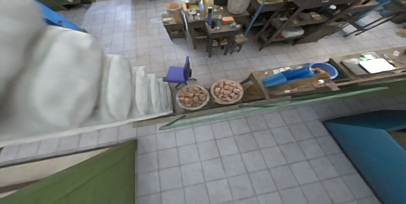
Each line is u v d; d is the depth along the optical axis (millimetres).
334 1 1264
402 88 769
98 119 524
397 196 1078
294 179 1343
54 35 397
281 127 1611
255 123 1643
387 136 1031
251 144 1520
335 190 1292
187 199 1279
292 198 1267
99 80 532
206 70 2086
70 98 381
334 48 2276
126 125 1662
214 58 2214
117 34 2590
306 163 1413
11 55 284
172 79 1439
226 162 1433
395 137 995
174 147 1520
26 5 342
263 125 1628
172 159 1458
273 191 1297
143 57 2259
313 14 1708
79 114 405
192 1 1674
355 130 1247
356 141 1267
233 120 1668
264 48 2311
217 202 1263
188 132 1603
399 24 2572
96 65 518
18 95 287
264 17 2079
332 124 1463
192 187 1327
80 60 449
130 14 2940
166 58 2236
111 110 543
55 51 382
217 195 1290
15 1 318
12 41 288
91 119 512
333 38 2406
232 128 1617
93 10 3055
